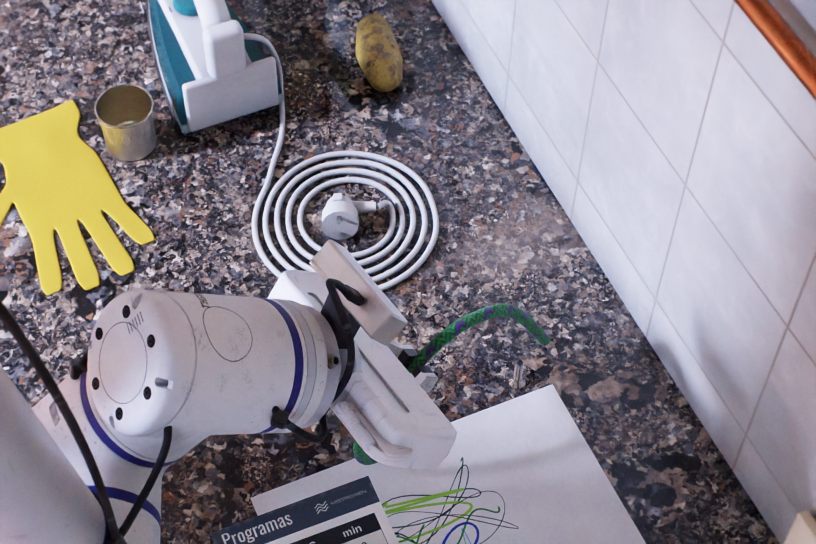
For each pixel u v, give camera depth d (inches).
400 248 55.94
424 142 59.25
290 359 41.46
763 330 44.97
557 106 54.30
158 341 38.64
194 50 58.89
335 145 59.31
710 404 50.14
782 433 45.98
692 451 50.82
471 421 51.73
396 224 56.91
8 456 33.49
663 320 51.51
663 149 47.35
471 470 50.62
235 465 51.05
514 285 55.07
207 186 58.30
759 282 44.24
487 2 57.60
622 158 50.45
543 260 55.68
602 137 51.44
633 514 49.52
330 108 60.47
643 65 46.84
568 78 52.59
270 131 59.85
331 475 50.68
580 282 55.04
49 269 56.08
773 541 48.82
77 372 42.02
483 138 59.26
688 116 45.10
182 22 59.80
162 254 56.43
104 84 61.62
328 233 56.34
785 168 40.85
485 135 59.35
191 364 38.88
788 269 42.42
